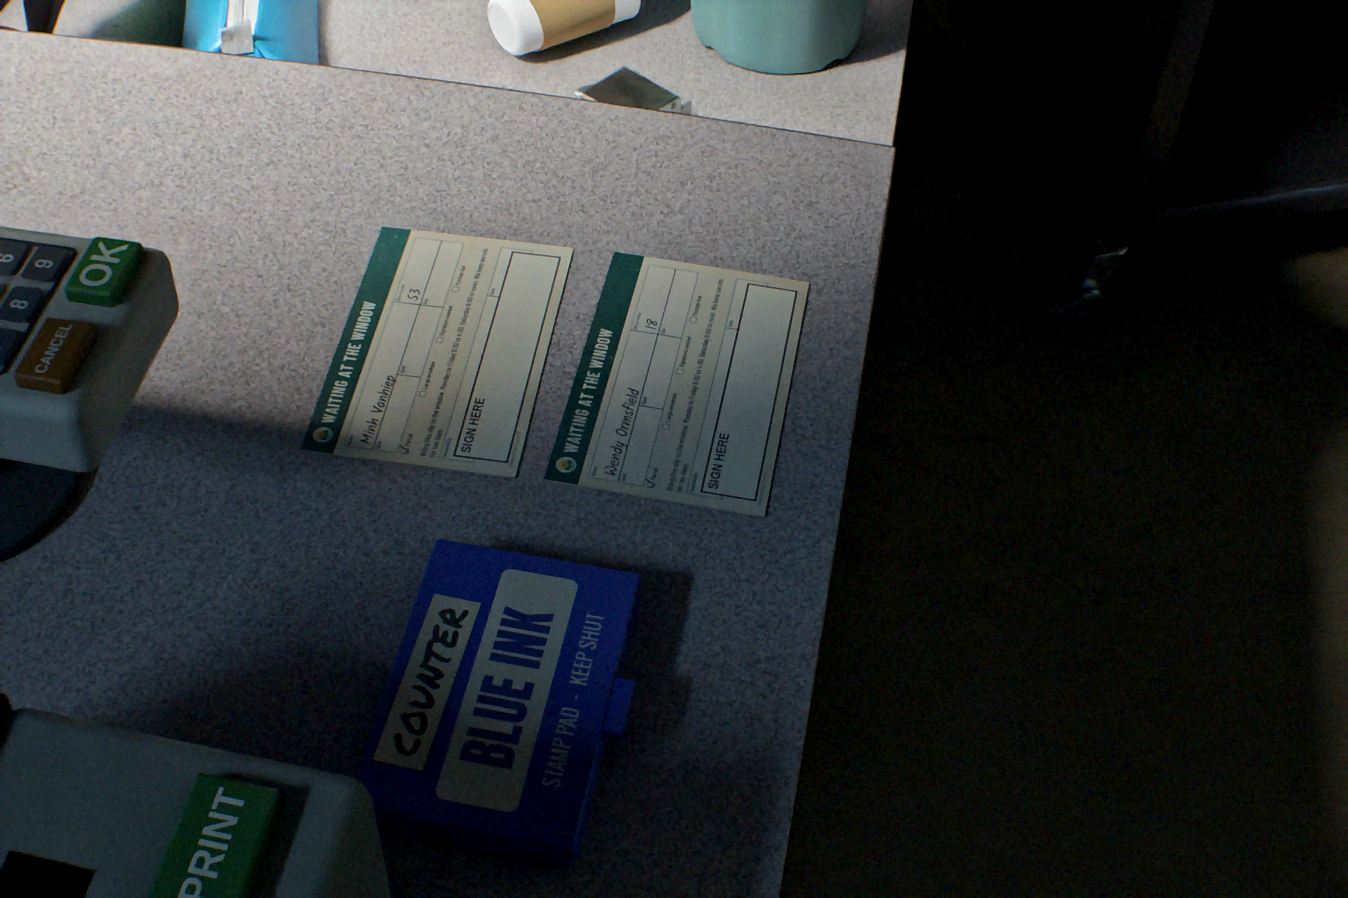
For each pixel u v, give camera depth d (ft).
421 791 1.927
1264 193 7.523
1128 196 7.254
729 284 2.576
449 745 1.969
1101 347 7.759
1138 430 7.431
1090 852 6.056
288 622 2.136
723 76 3.908
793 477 2.337
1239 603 6.831
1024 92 7.982
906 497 7.111
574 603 2.111
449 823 1.903
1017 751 6.326
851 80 3.925
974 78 9.062
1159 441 7.395
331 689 2.075
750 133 2.822
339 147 2.750
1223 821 6.159
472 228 2.634
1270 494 7.227
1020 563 6.913
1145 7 8.497
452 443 2.341
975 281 8.000
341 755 2.015
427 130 2.788
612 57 3.936
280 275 2.547
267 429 2.345
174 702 2.048
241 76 2.866
